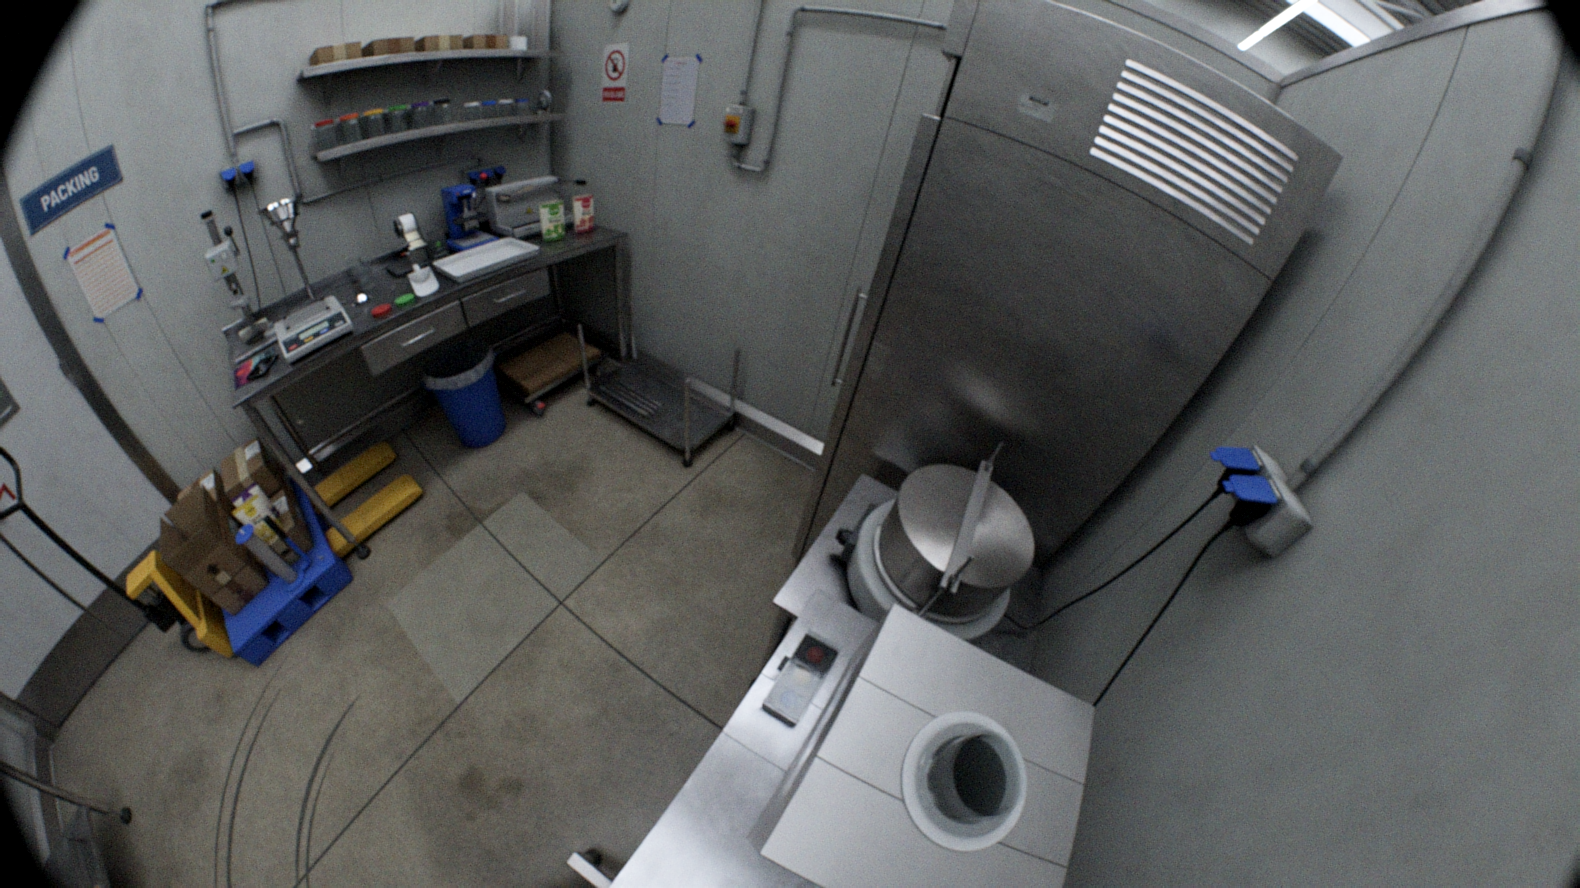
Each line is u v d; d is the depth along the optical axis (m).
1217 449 0.467
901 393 1.034
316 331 0.827
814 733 0.444
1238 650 0.376
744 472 2.102
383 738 0.869
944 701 0.397
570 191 1.930
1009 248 0.714
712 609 1.565
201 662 0.631
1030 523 1.055
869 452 1.193
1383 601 0.197
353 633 1.047
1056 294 0.719
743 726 0.492
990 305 0.801
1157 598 0.611
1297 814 0.181
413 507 1.493
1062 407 0.842
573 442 1.997
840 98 1.149
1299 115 0.431
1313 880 0.125
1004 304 0.785
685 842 0.375
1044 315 0.755
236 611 0.751
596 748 1.109
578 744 1.101
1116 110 0.466
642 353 2.414
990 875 0.272
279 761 0.628
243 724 0.619
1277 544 0.369
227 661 0.707
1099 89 0.461
